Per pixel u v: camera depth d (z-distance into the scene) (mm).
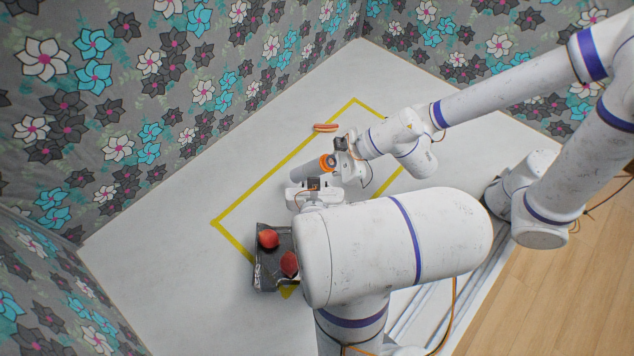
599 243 2245
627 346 1914
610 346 1913
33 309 714
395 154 1013
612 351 1900
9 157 919
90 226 1298
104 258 1283
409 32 1772
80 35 872
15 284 732
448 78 1789
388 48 1937
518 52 1459
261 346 1125
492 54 1543
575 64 755
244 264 1274
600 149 747
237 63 1378
